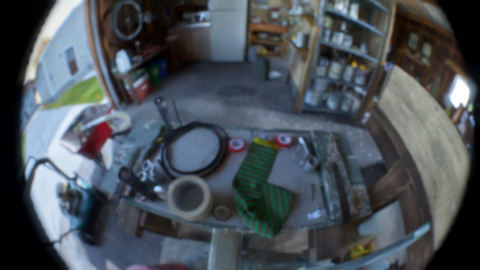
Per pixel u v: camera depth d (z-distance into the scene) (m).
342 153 0.448
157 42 2.441
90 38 0.757
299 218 0.298
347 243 0.481
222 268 0.288
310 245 0.257
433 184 0.100
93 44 0.853
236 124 1.537
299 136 0.504
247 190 0.354
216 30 2.451
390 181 0.293
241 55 2.827
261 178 0.380
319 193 0.345
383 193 0.312
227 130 0.514
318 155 0.427
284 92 2.073
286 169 0.406
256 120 1.594
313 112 1.752
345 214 0.272
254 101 1.861
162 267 0.381
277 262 0.622
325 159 0.409
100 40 0.990
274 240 0.437
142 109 1.702
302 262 0.501
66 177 0.221
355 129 1.549
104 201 0.729
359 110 1.575
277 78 2.424
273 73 2.545
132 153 0.387
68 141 0.584
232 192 0.351
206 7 2.661
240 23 2.343
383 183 0.326
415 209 0.143
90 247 0.324
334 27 2.649
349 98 1.548
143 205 0.289
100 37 0.966
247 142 0.477
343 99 1.644
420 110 0.181
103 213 0.645
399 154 0.275
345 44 1.099
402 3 0.795
